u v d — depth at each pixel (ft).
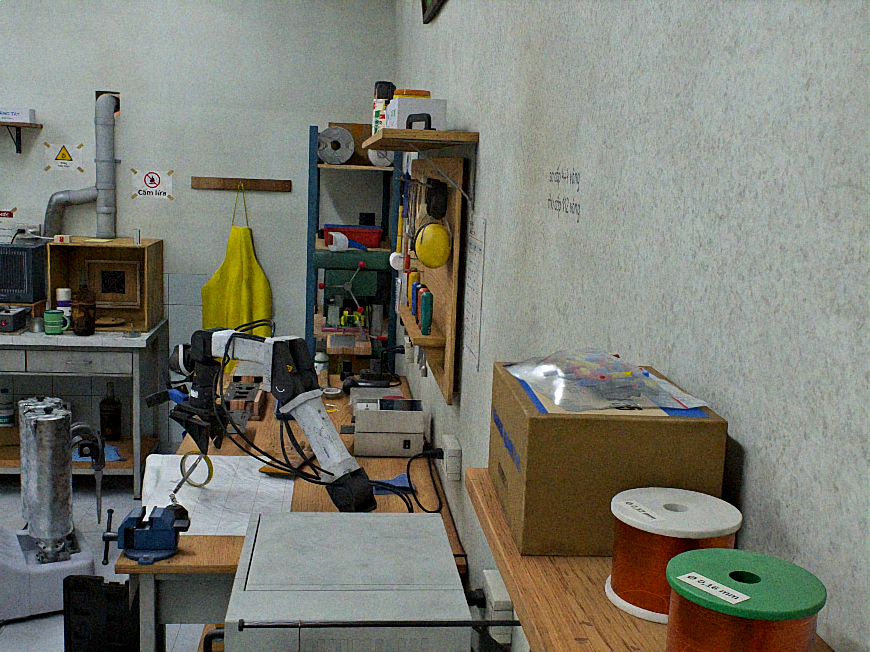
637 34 3.157
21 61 16.046
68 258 16.235
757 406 2.205
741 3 2.347
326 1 16.367
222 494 7.678
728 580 1.657
